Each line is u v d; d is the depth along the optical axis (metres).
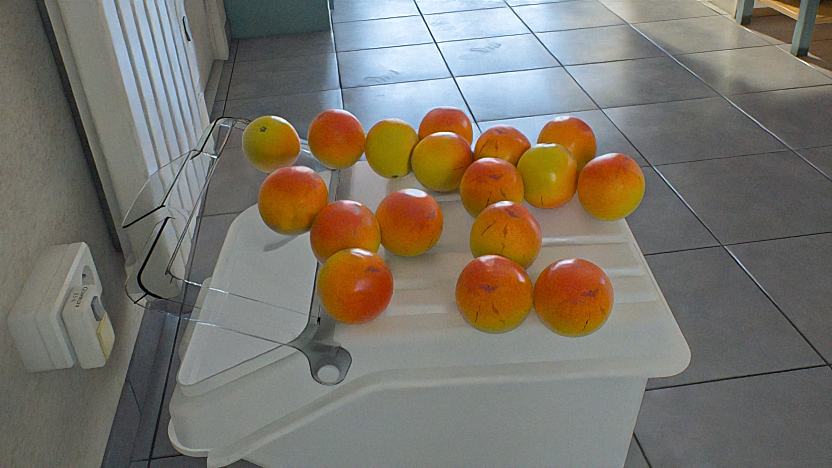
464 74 2.242
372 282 0.712
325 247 0.770
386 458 0.853
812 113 1.876
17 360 0.757
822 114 1.868
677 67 2.195
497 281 0.686
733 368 1.131
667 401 1.081
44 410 0.805
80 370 0.920
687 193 1.577
